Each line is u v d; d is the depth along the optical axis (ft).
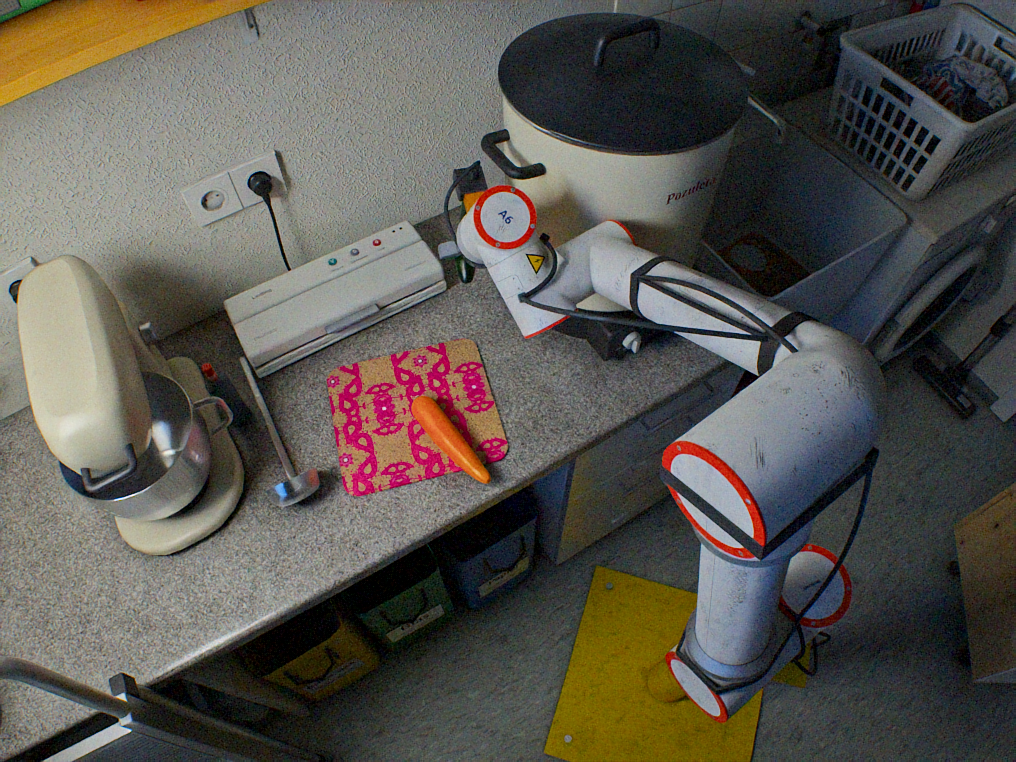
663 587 5.868
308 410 3.611
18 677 1.910
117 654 2.870
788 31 4.936
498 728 5.264
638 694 5.363
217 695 4.403
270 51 2.969
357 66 3.290
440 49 3.480
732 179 5.296
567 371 3.745
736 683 2.468
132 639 2.913
